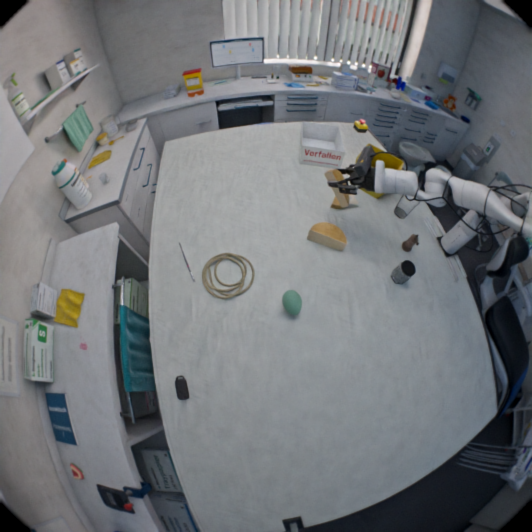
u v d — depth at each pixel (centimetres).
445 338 61.0
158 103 139.3
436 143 211.7
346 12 102.0
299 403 54.6
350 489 39.6
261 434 50.3
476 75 111.7
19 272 49.7
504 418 87.4
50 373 48.7
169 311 66.5
